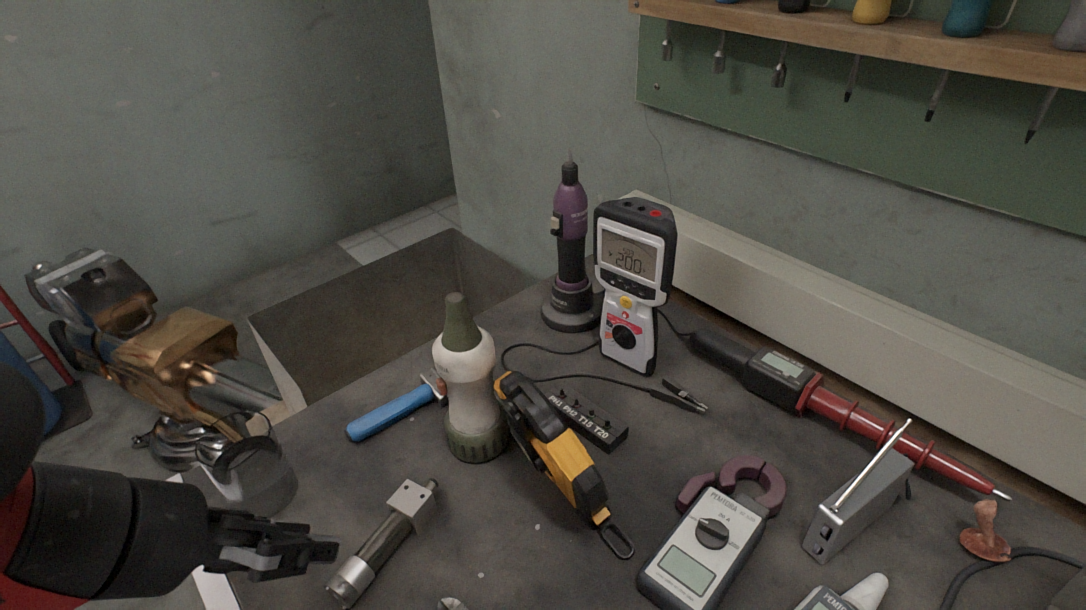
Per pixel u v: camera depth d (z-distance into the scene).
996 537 0.573
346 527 0.617
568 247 0.793
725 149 0.793
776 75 0.636
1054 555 0.561
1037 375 0.600
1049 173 0.530
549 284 0.946
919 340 0.647
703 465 0.661
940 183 0.598
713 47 0.724
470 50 1.135
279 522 0.513
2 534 0.318
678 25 0.747
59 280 1.661
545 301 0.883
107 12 1.932
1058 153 0.519
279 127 2.435
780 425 0.701
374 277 1.224
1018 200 0.555
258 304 2.464
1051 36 0.485
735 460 0.633
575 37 0.913
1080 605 0.499
